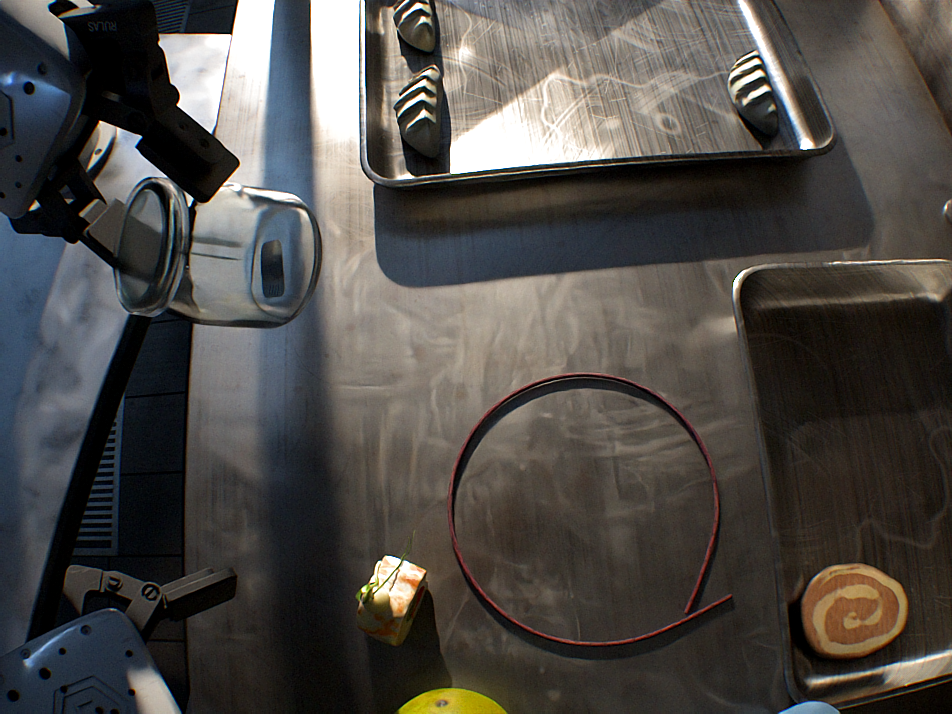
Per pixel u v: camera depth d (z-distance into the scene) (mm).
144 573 1221
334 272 511
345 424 470
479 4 607
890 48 584
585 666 408
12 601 554
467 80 571
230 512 451
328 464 460
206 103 750
